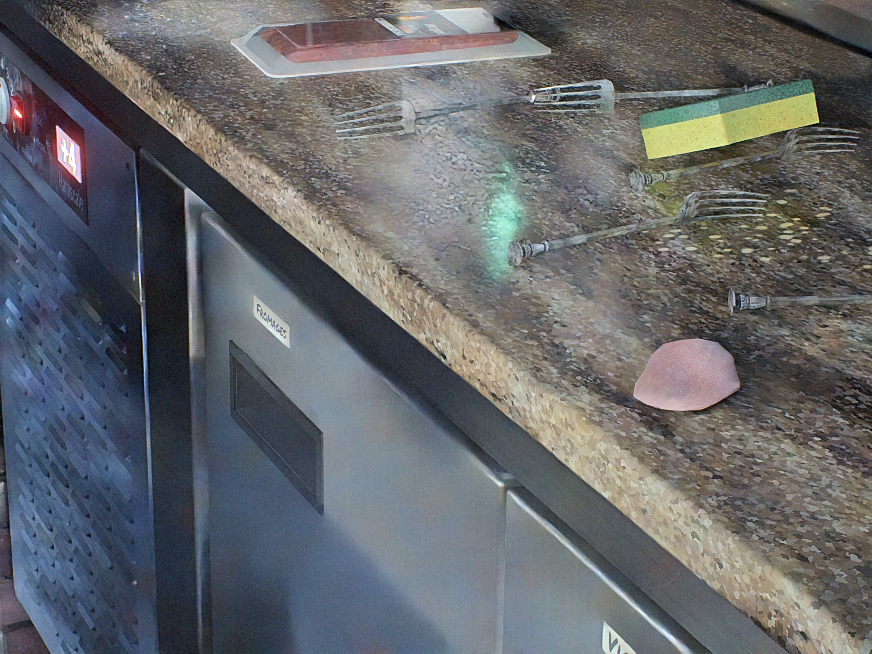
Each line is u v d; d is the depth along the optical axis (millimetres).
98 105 1677
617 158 1298
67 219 1799
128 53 1502
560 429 968
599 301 1080
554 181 1255
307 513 1367
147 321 1637
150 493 1703
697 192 1174
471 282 1101
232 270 1430
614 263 1130
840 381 991
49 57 1789
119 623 1846
